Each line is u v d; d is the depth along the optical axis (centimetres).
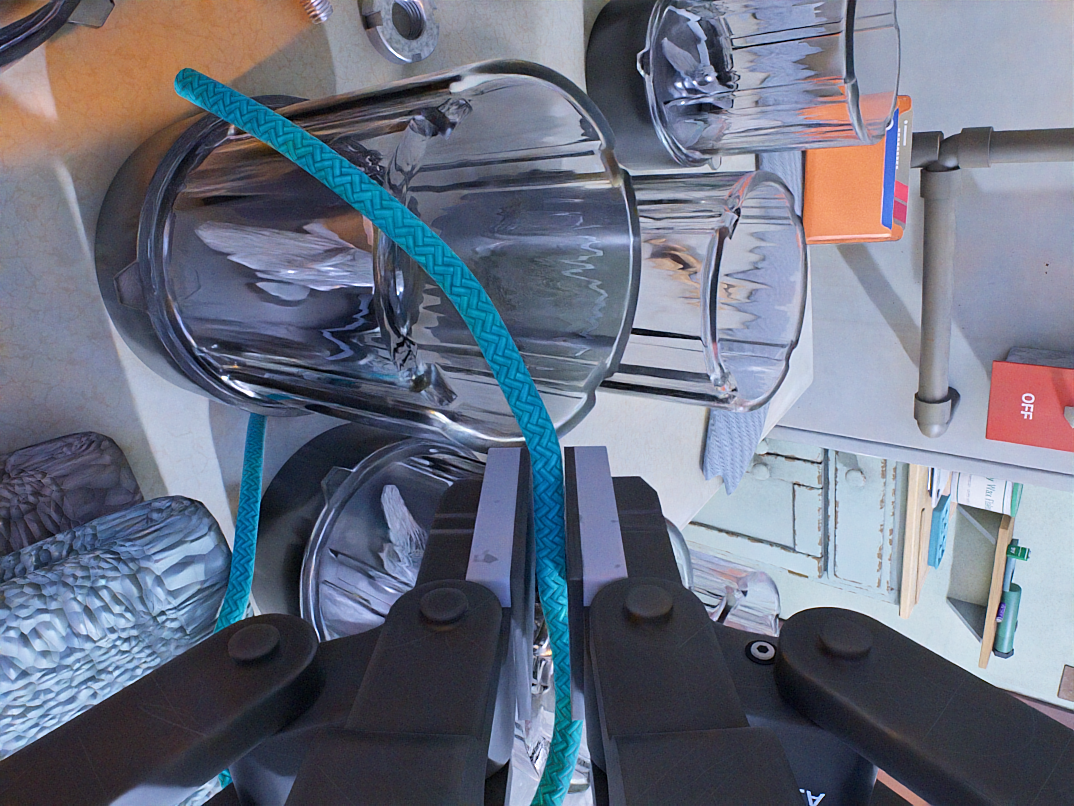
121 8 16.8
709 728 5.8
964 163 45.1
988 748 5.4
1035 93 46.5
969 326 56.0
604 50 30.0
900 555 130.0
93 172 17.0
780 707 6.6
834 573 139.4
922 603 184.2
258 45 19.7
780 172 45.9
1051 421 50.5
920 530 127.2
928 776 5.4
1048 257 50.2
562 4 29.2
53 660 12.3
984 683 6.0
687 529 160.1
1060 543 154.0
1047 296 51.3
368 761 5.1
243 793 6.9
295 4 20.4
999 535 148.1
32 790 5.3
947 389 53.3
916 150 46.6
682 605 7.3
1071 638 160.7
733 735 5.2
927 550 137.4
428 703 6.2
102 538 14.3
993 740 5.4
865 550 132.2
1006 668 175.3
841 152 47.2
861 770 6.4
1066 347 51.8
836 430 67.9
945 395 53.0
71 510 15.2
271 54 20.1
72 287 17.0
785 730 6.4
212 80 10.7
